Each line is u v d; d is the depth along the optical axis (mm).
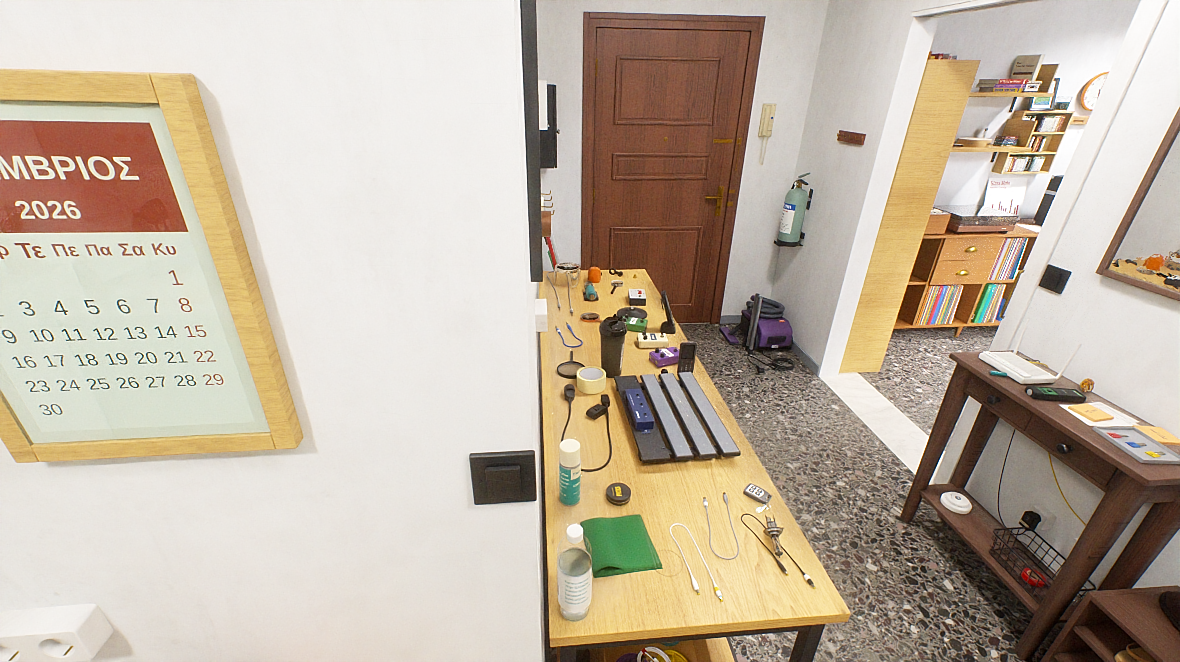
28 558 664
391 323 566
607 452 1389
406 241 526
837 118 3133
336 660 817
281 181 489
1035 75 3356
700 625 952
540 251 865
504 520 716
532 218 838
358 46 446
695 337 3919
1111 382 1684
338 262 529
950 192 3844
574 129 3386
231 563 702
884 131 2720
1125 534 1660
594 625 948
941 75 2659
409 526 704
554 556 1083
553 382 1708
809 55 3324
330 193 498
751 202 3729
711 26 3183
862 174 2909
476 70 463
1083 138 1736
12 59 428
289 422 587
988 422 2051
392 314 561
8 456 594
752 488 1254
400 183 500
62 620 688
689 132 3466
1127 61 1607
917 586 2001
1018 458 2015
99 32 425
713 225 3780
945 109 2739
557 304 2306
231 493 649
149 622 737
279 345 565
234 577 714
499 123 484
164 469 623
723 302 4078
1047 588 1780
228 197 484
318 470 646
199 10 425
